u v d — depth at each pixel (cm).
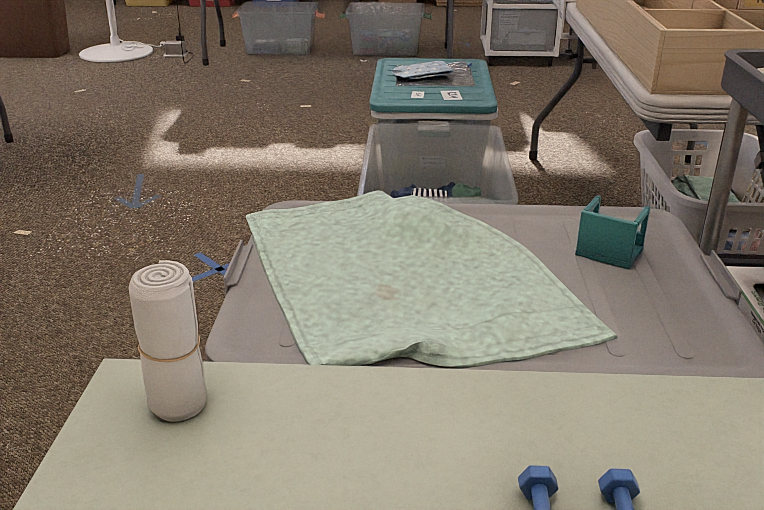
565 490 50.7
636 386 60.1
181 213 261.1
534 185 280.3
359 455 53.6
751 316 107.1
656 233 107.1
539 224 109.7
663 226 109.0
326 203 114.1
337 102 366.1
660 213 111.7
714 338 85.1
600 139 321.3
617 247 97.8
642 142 240.9
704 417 56.9
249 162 300.7
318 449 54.1
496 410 57.6
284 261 99.7
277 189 278.1
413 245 103.0
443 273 96.8
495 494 50.4
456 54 442.7
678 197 206.2
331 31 494.1
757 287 116.4
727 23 134.7
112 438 55.2
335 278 95.8
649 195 240.1
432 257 100.3
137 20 524.8
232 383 60.6
